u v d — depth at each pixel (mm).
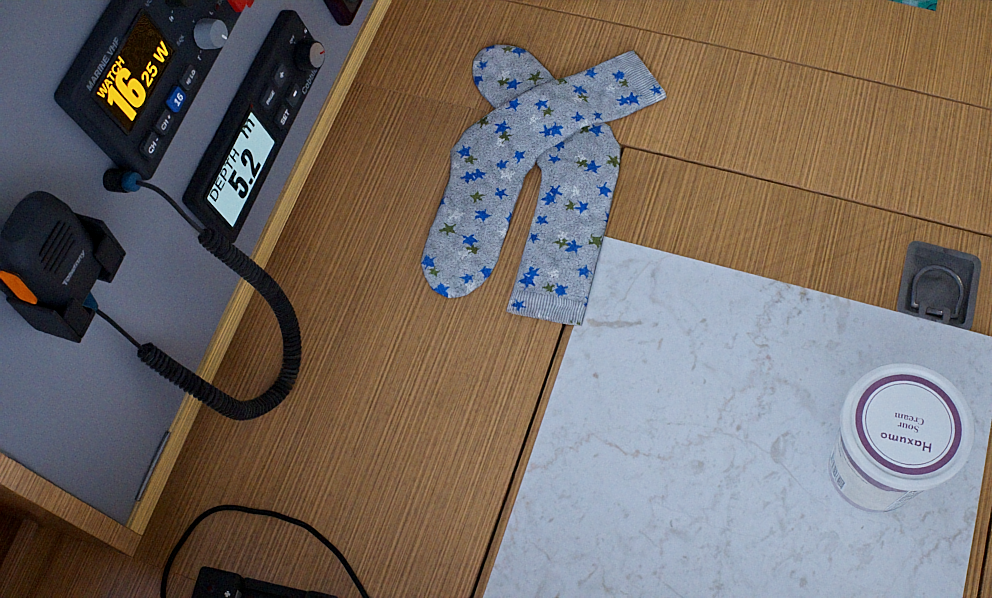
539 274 984
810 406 918
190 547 907
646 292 976
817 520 876
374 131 1075
